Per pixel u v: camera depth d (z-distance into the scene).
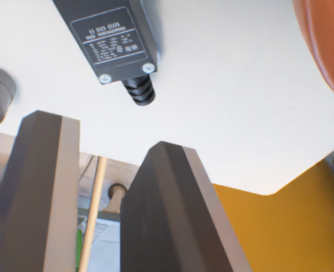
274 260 1.149
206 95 0.210
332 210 1.346
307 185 1.366
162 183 0.056
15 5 0.160
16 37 0.173
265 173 0.280
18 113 0.215
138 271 0.055
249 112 0.223
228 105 0.218
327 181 1.461
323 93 0.213
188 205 0.051
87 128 0.229
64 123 0.057
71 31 0.143
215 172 0.276
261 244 1.185
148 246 0.054
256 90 0.209
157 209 0.054
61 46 0.179
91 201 0.659
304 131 0.241
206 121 0.228
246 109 0.221
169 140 0.242
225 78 0.200
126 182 1.676
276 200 1.288
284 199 1.294
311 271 1.133
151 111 0.219
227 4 0.165
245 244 1.195
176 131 0.235
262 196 1.297
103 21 0.140
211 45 0.182
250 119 0.229
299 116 0.229
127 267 0.060
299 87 0.208
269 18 0.171
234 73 0.198
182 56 0.187
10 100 0.193
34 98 0.206
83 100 0.209
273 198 1.292
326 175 1.489
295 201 1.296
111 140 0.239
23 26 0.169
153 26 0.172
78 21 0.140
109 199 1.795
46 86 0.199
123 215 0.069
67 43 0.177
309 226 1.241
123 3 0.135
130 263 0.059
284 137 0.245
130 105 0.214
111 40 0.148
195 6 0.165
